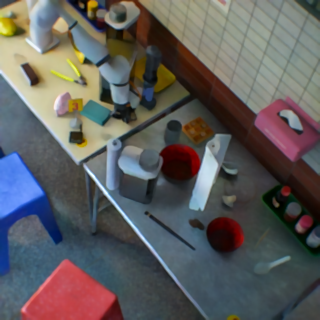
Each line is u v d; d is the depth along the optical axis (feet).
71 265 7.528
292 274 6.845
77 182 9.919
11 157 8.323
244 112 7.543
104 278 9.039
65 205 9.659
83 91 8.024
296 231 7.116
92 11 8.611
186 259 6.818
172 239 6.939
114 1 8.849
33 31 8.103
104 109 7.802
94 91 8.043
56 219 9.505
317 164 6.863
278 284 6.760
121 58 6.724
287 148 6.526
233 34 6.885
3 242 8.241
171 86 8.227
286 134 6.466
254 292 6.679
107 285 8.982
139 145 7.627
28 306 7.186
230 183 7.446
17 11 8.729
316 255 6.865
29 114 10.591
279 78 6.615
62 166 10.062
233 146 7.765
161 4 7.823
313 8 5.473
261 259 6.913
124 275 9.097
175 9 7.611
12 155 8.341
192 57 7.877
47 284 7.360
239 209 7.254
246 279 6.757
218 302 6.571
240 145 7.786
